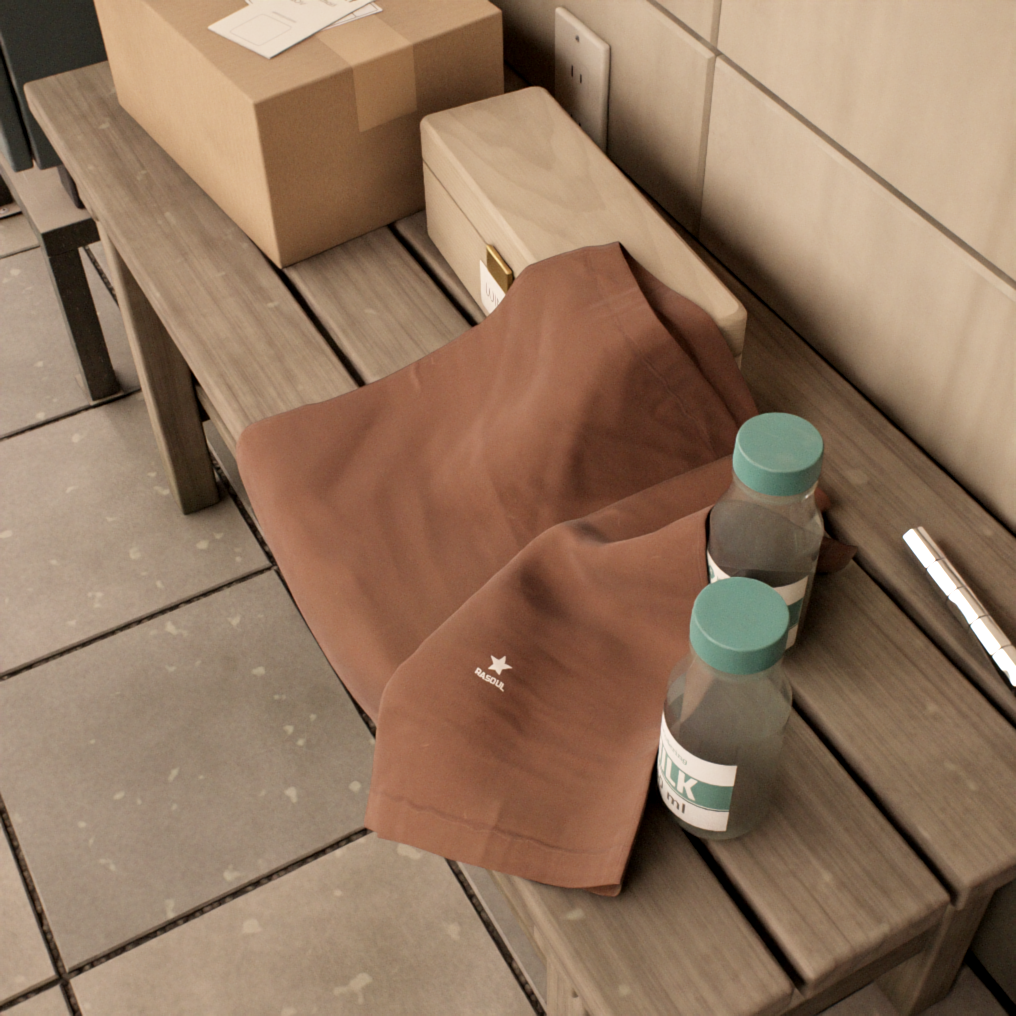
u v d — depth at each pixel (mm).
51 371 1574
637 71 1048
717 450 843
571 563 797
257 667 1300
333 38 960
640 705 752
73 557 1393
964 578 808
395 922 1132
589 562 781
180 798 1210
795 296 975
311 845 1178
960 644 778
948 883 695
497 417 850
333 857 1171
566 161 922
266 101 915
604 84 1086
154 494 1447
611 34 1061
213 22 978
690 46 975
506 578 792
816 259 937
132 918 1138
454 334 957
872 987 1089
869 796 733
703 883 686
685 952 663
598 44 1069
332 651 815
